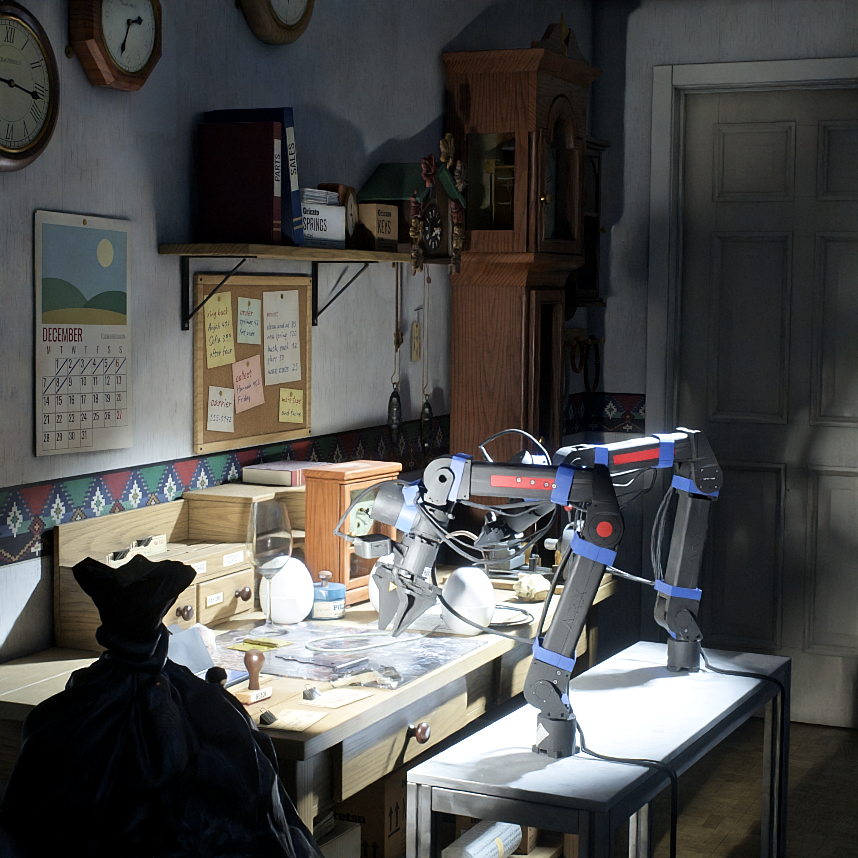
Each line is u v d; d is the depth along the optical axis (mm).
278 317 3439
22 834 1875
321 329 3642
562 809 2341
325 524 3143
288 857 1940
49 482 2770
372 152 3836
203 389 3184
